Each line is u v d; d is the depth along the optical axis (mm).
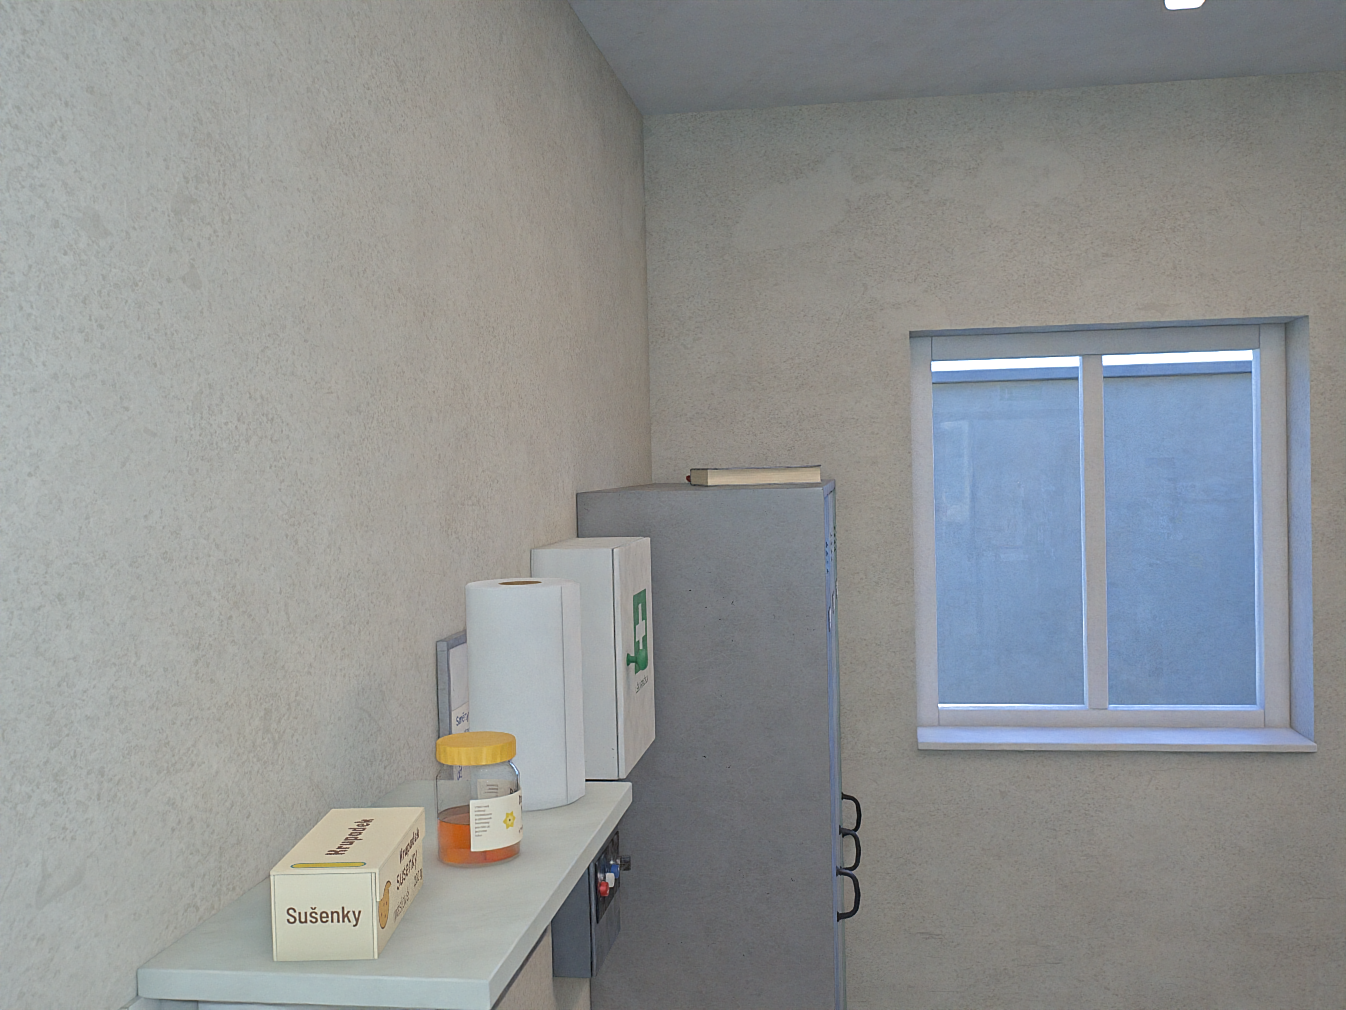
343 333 1346
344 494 1340
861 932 3226
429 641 1589
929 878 3198
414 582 1541
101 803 907
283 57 1219
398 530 1492
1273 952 3086
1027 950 3169
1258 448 3238
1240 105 3040
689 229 3235
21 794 822
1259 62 2929
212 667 1063
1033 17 2588
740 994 2384
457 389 1719
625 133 2995
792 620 2350
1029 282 3121
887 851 3210
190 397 1038
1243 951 3096
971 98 3127
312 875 947
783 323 3208
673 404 3254
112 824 919
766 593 2355
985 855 3176
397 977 915
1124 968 3137
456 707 1654
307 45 1273
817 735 2349
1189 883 3109
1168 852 3114
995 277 3132
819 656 2345
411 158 1561
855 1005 3233
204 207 1066
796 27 2612
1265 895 3085
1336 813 3056
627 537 2334
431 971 923
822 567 2339
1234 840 3091
